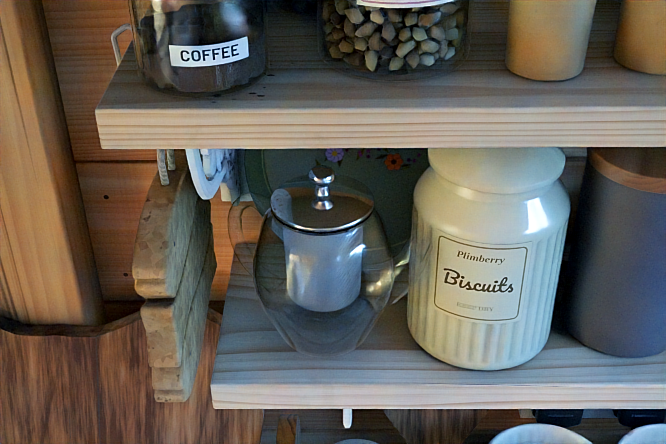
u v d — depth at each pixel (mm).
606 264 630
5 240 741
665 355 669
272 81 516
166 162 637
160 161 584
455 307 627
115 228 797
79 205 774
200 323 675
